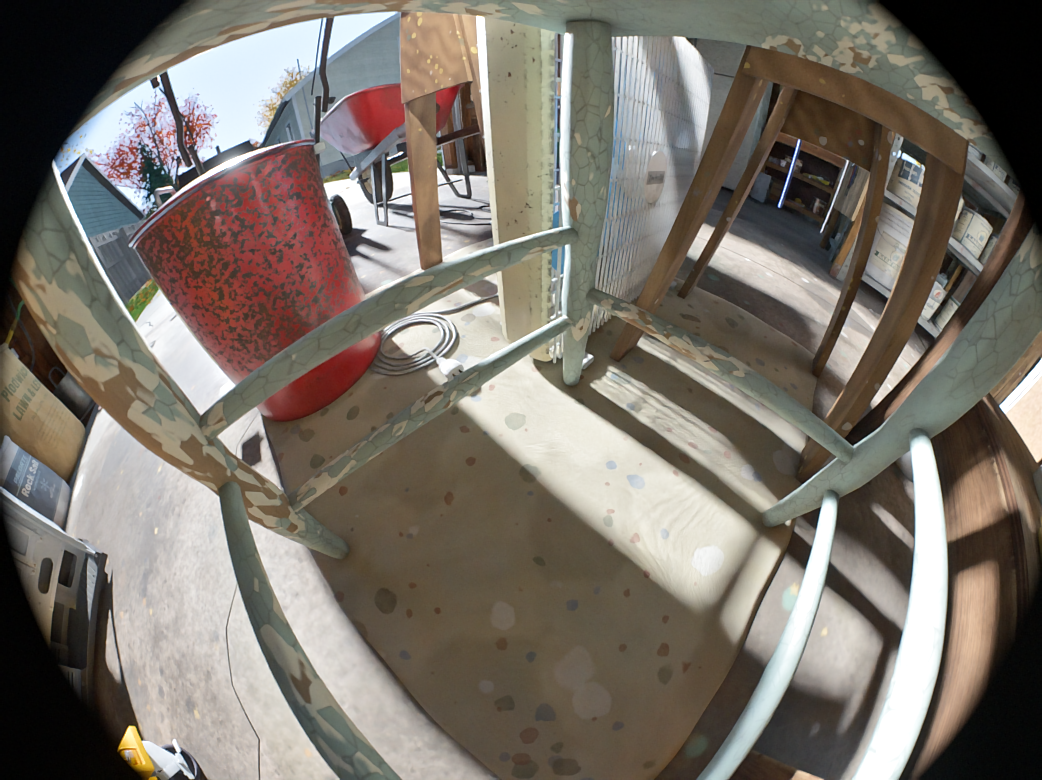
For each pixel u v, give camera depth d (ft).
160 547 0.773
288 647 0.255
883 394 1.407
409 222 3.413
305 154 0.750
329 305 1.165
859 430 1.031
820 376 1.511
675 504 1.061
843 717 0.349
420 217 1.902
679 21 0.200
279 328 0.984
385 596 0.855
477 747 0.539
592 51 0.323
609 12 0.221
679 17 0.186
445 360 1.506
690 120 1.042
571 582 0.904
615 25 0.272
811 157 4.871
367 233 3.319
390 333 1.748
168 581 0.677
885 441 0.405
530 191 0.815
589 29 0.278
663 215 1.464
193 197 0.432
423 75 0.909
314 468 1.167
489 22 0.394
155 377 0.228
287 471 1.149
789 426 1.262
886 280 2.294
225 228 0.593
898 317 0.460
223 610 0.692
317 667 0.651
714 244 1.560
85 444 1.107
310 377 1.229
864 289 2.873
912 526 0.769
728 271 2.416
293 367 0.434
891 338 0.498
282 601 0.785
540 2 0.204
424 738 0.546
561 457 1.210
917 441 0.294
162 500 0.950
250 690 0.509
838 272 2.825
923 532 0.195
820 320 1.991
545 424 1.313
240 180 0.538
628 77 0.618
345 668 0.670
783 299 2.160
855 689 0.408
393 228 3.306
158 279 0.538
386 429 0.754
